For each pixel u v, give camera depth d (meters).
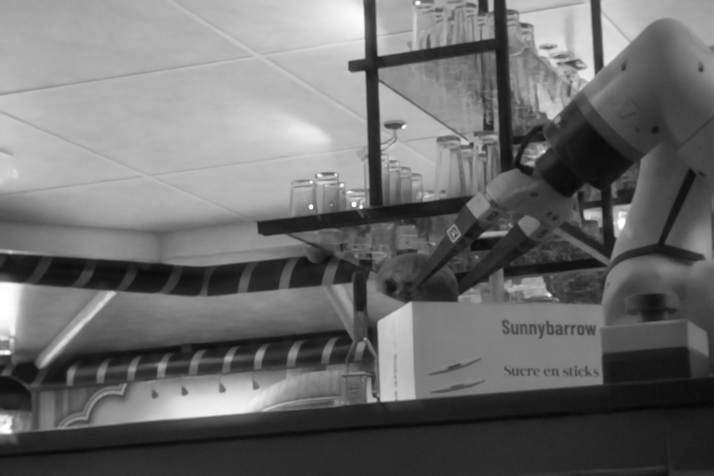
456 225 2.121
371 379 4.086
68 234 8.091
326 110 6.439
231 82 6.078
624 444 1.351
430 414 1.401
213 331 11.072
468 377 1.808
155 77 5.999
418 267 2.185
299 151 6.977
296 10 5.395
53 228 8.064
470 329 1.819
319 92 6.207
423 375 1.797
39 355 11.525
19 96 6.166
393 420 1.412
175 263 9.009
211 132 6.675
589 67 6.043
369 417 1.420
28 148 6.819
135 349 11.666
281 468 1.451
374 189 4.264
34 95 6.159
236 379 11.665
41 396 12.184
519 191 2.094
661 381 1.338
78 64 5.841
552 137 2.100
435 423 1.406
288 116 6.499
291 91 6.199
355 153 6.621
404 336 1.827
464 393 1.803
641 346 1.427
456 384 1.803
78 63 5.831
